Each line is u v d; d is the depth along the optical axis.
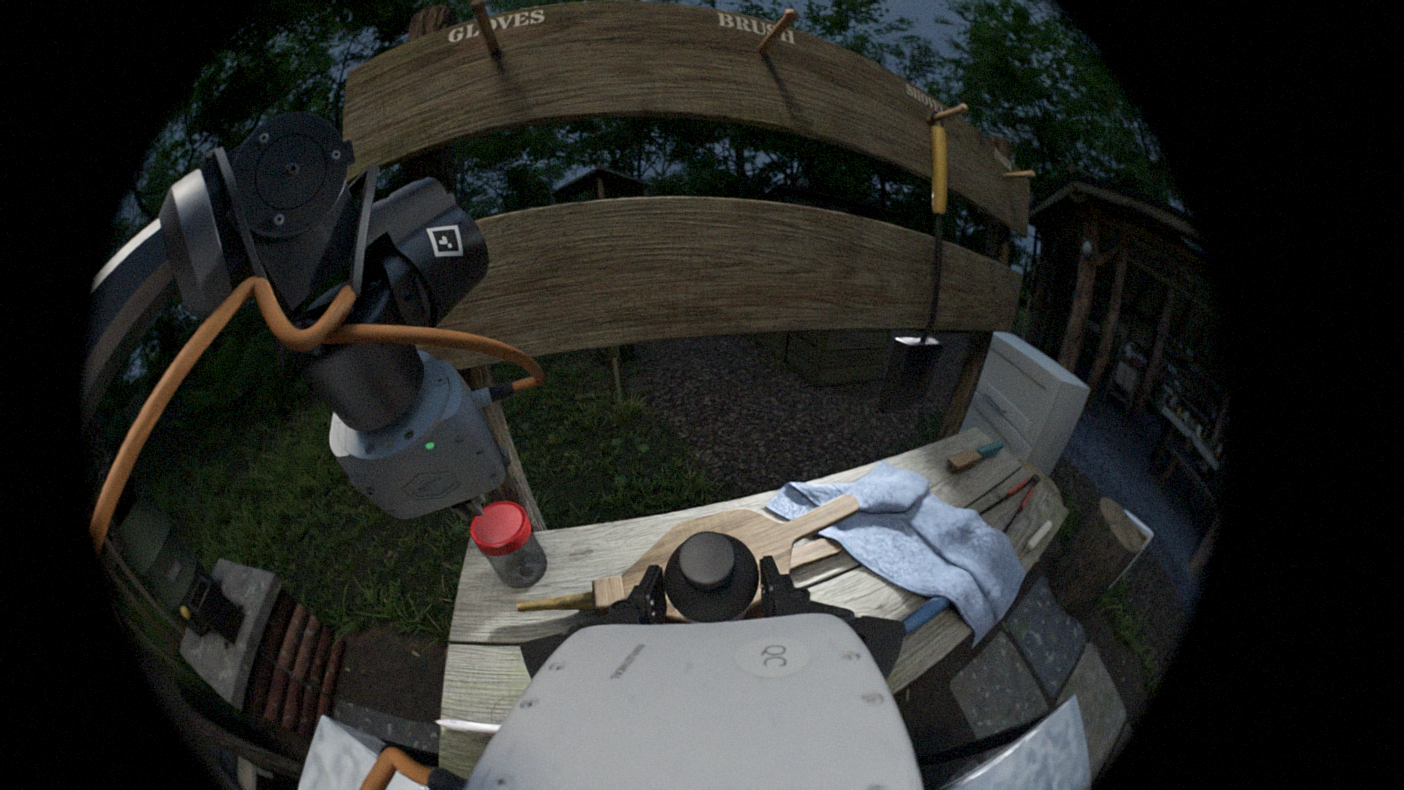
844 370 2.265
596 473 1.611
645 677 0.068
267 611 0.384
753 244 0.346
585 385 2.460
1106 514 0.388
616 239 0.319
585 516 1.369
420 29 0.124
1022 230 0.370
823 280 0.383
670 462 1.660
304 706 0.328
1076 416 0.717
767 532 0.408
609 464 1.667
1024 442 0.957
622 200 0.298
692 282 0.359
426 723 0.546
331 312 0.071
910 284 0.406
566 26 0.170
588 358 2.951
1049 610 0.518
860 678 0.052
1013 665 0.446
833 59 0.212
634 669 0.072
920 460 0.610
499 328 0.342
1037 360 0.881
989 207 0.339
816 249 0.359
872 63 0.208
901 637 0.076
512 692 0.290
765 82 0.236
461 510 0.252
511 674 0.311
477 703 0.267
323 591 0.852
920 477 0.539
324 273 0.071
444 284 0.128
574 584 0.440
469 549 0.486
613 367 2.114
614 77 0.219
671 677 0.067
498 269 0.308
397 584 0.987
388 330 0.090
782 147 10.119
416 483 0.170
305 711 0.318
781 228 0.339
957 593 0.304
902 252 0.375
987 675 0.479
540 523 0.565
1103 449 1.101
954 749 0.212
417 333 0.098
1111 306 1.015
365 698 0.537
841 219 0.341
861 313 0.419
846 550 0.441
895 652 0.071
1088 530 0.467
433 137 0.211
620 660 0.077
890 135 0.275
